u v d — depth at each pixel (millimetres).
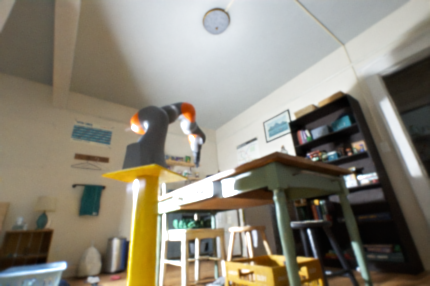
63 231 2763
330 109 2683
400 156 2152
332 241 1230
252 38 2686
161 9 2273
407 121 4053
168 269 2730
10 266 2362
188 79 3335
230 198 1280
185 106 1609
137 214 1031
